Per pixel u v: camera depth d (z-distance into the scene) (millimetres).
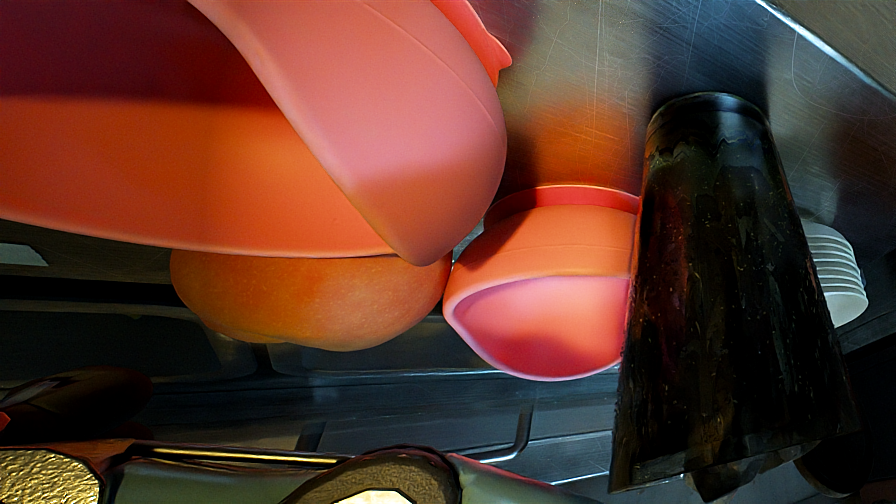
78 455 51
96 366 91
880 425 762
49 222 110
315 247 145
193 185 134
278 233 143
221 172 140
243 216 140
